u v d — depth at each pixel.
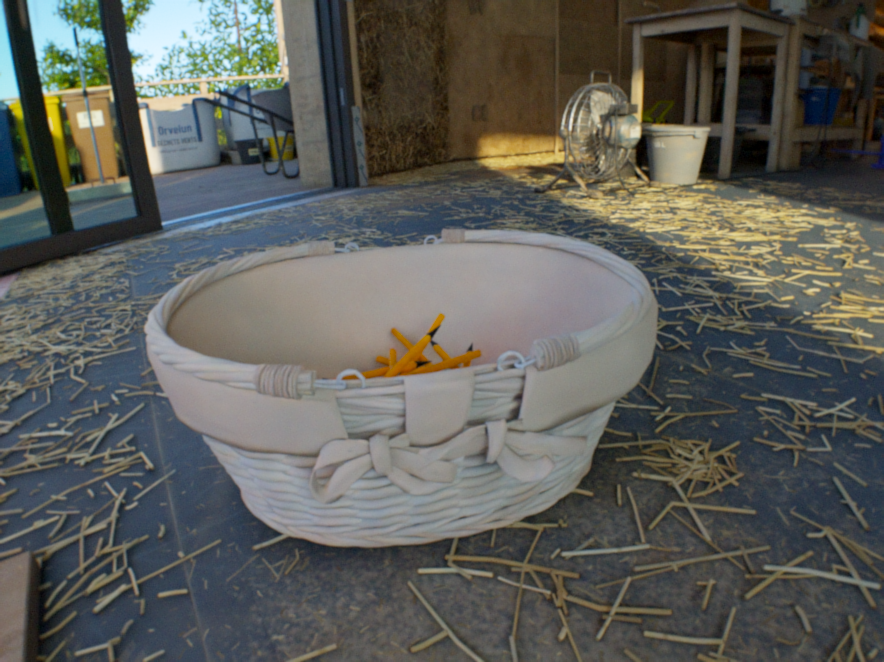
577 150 1.967
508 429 0.294
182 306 0.429
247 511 0.424
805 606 0.297
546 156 3.668
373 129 2.616
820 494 0.391
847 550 0.333
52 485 0.459
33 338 0.829
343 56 2.303
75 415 0.585
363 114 2.477
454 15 2.980
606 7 3.608
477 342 0.590
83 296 1.048
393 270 0.580
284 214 1.907
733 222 1.397
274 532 0.400
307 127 2.614
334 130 2.497
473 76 3.171
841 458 0.430
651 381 0.584
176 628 0.316
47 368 0.717
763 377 0.582
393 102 2.693
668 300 0.841
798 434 0.464
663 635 0.291
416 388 0.284
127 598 0.338
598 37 3.614
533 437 0.296
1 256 1.303
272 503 0.370
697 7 2.127
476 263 0.578
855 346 0.629
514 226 1.450
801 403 0.522
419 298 0.589
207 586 0.350
